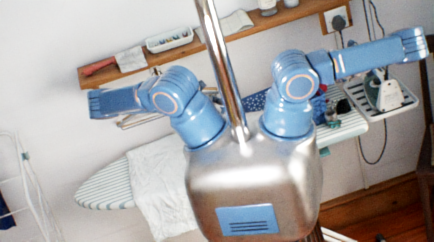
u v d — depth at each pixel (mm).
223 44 2104
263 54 3271
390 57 2181
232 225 2252
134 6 3059
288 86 2132
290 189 2162
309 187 2214
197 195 2230
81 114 3224
